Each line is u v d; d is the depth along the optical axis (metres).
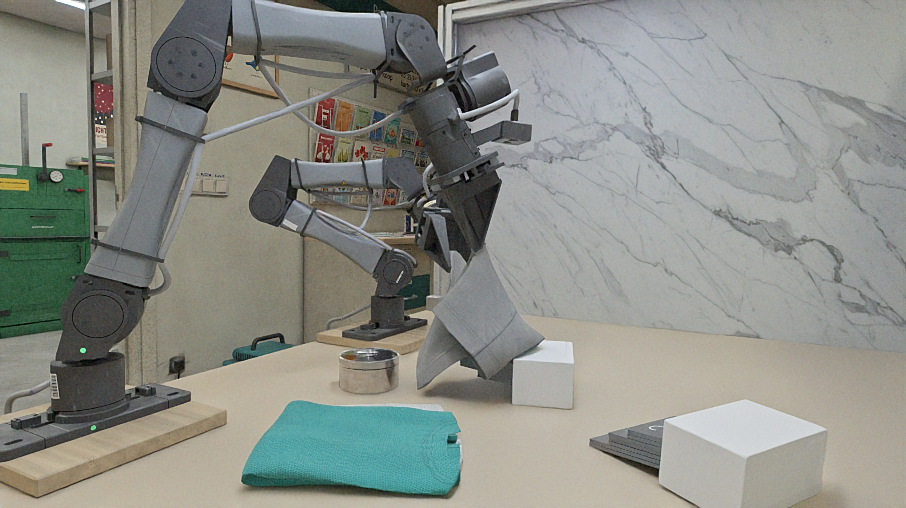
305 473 0.459
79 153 5.120
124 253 0.541
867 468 0.528
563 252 1.302
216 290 2.637
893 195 1.010
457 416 0.646
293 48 0.606
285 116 2.948
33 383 3.116
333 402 0.687
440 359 0.702
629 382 0.797
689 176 1.167
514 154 1.346
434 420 0.582
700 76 1.148
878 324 1.030
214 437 0.572
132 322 0.550
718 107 1.136
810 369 0.889
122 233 0.539
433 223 0.909
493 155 0.669
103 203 5.323
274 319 2.952
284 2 2.904
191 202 2.502
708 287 1.161
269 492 0.460
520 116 1.334
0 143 4.600
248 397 0.700
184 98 0.556
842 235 1.049
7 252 4.195
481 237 0.719
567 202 1.291
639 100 1.206
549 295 1.323
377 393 0.723
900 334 1.016
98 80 2.665
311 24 0.600
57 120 4.952
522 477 0.496
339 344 0.988
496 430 0.606
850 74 1.031
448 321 0.679
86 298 0.526
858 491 0.482
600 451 0.555
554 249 1.311
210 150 2.572
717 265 1.151
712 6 1.132
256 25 0.576
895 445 0.585
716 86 1.135
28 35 4.731
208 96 0.564
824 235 1.062
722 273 1.147
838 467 0.529
